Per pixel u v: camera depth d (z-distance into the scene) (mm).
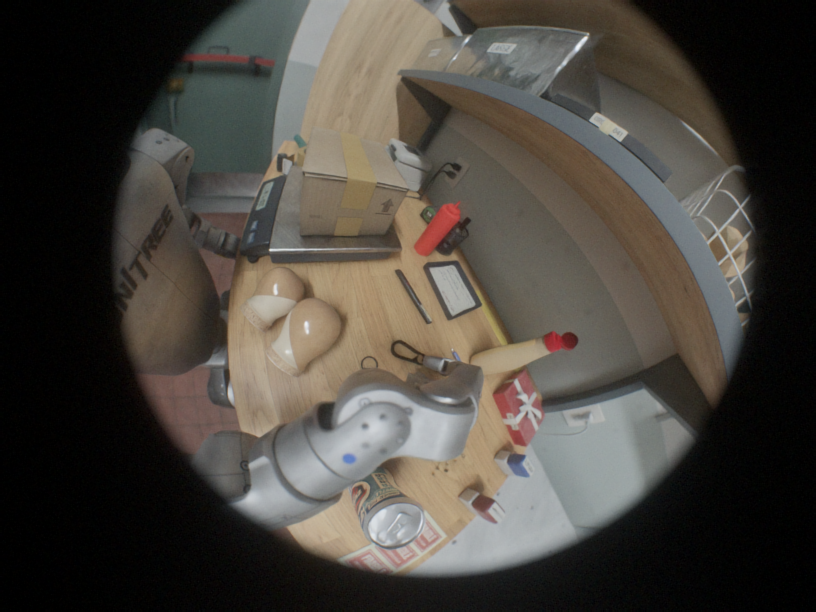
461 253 620
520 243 477
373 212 297
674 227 61
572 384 323
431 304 402
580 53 96
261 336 168
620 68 124
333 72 366
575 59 106
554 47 113
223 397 129
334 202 237
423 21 296
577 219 347
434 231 433
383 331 298
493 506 88
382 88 503
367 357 248
